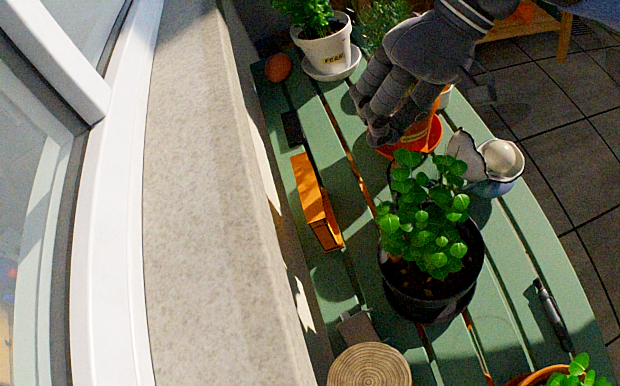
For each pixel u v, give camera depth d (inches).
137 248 12.76
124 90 15.18
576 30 61.63
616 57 55.29
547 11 59.09
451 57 12.13
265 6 58.72
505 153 18.94
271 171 27.82
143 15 19.99
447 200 12.90
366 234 22.71
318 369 18.49
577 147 50.09
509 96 58.12
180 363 10.55
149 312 11.65
